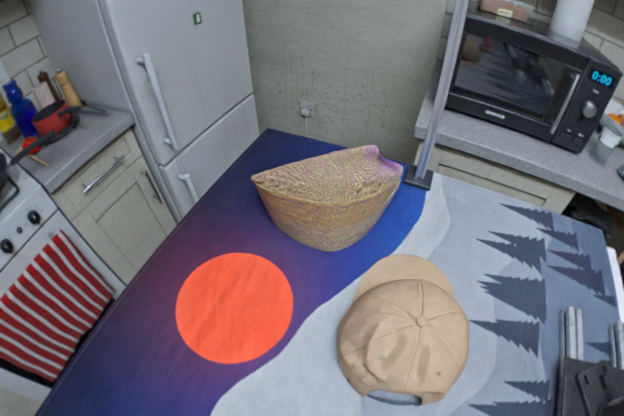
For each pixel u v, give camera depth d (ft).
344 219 1.604
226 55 3.600
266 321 1.410
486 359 1.220
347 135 5.333
